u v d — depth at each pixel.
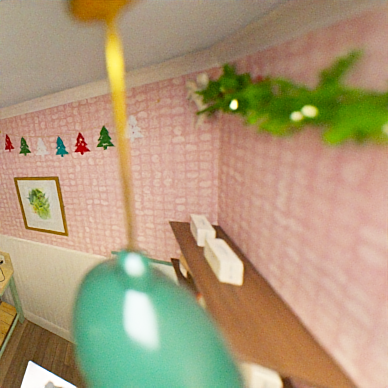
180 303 0.292
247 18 0.465
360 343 0.386
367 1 0.317
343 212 0.393
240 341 0.499
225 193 0.845
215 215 0.945
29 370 1.052
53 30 0.314
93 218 1.310
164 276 0.343
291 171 0.504
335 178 0.401
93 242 1.369
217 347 0.256
